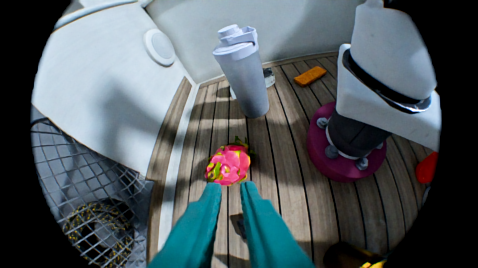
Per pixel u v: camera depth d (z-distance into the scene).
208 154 0.312
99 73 0.156
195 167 0.301
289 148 0.250
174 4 0.281
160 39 0.331
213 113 0.397
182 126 0.424
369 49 0.057
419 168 0.077
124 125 0.212
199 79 0.555
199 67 0.503
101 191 0.126
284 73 0.401
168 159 0.319
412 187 0.078
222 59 0.197
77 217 0.056
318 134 0.198
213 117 0.387
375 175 0.142
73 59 0.096
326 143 0.183
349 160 0.150
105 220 0.094
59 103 0.079
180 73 0.463
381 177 0.133
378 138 0.093
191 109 0.465
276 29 0.371
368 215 0.111
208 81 0.539
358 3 0.209
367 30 0.050
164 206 0.254
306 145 0.240
